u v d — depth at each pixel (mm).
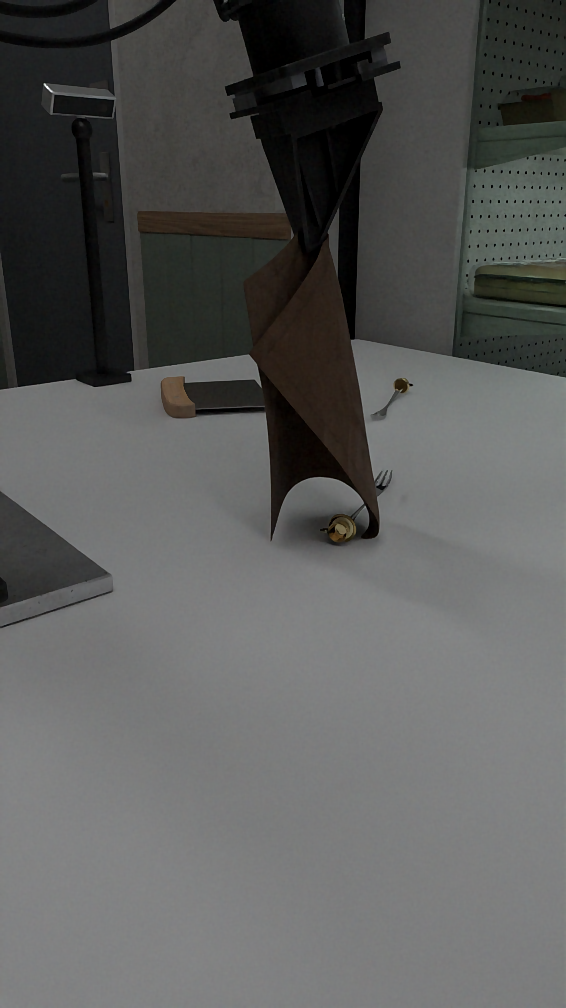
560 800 334
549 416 937
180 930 274
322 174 504
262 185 1442
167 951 266
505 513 643
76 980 256
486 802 333
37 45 518
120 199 1844
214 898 287
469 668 429
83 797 335
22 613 473
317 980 256
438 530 609
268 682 416
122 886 291
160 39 1577
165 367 1210
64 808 329
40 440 837
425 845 310
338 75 443
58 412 949
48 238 2195
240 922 277
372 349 1363
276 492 572
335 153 502
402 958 264
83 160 1001
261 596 507
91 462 767
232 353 1633
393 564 552
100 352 1093
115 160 1820
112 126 1795
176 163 1635
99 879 294
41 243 2238
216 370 1189
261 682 416
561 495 683
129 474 733
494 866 301
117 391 1056
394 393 1013
